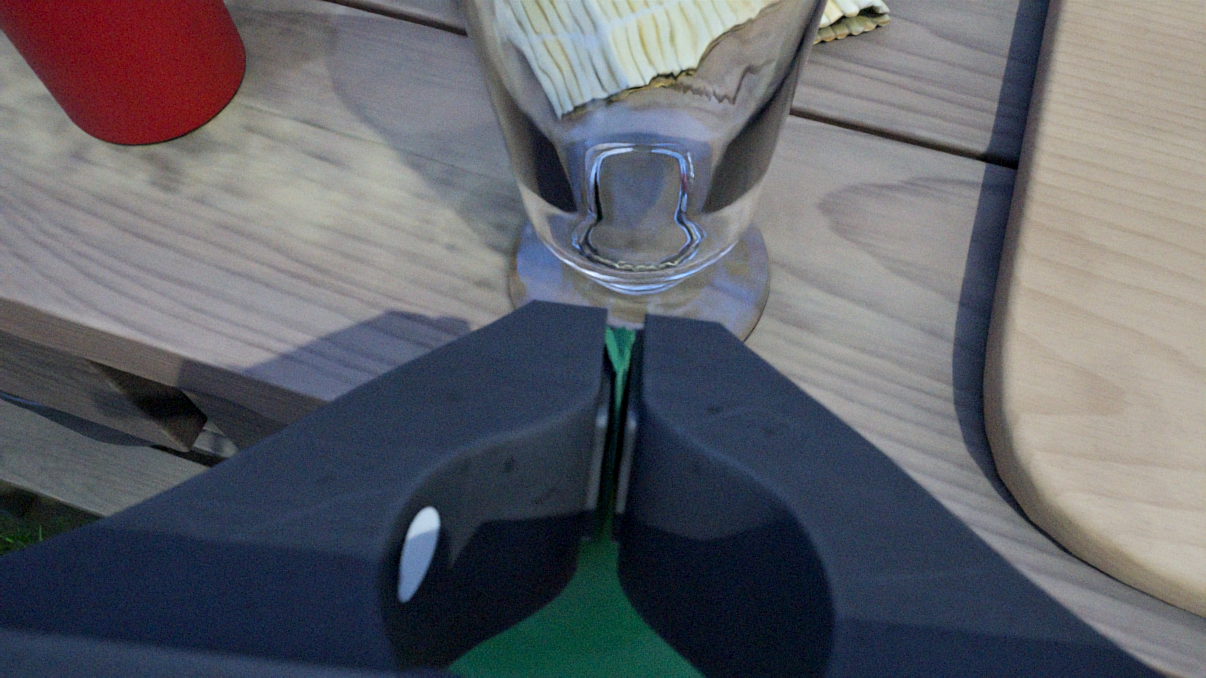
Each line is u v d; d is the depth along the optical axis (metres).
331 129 0.292
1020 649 0.063
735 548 0.082
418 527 0.073
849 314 0.259
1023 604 0.067
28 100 0.300
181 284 0.269
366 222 0.277
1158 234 0.248
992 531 0.231
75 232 0.277
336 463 0.073
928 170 0.280
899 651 0.061
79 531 0.063
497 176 0.283
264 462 0.073
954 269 0.265
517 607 0.091
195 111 0.284
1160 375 0.230
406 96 0.298
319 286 0.267
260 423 0.343
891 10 0.309
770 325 0.258
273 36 0.310
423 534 0.074
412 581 0.074
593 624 0.127
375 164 0.286
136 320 0.264
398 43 0.308
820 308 0.260
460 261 0.270
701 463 0.082
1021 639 0.064
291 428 0.077
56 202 0.282
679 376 0.093
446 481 0.076
